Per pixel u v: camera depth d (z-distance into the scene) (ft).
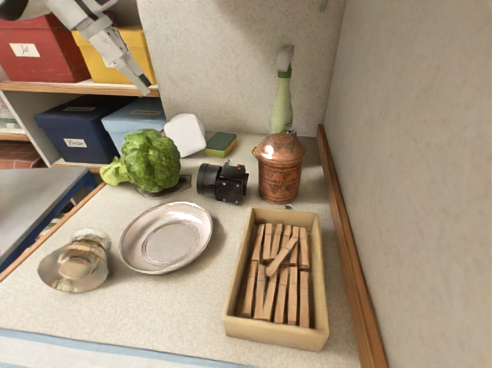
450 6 0.579
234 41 1.964
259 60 2.032
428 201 0.608
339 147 1.596
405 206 0.716
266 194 1.528
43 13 1.555
